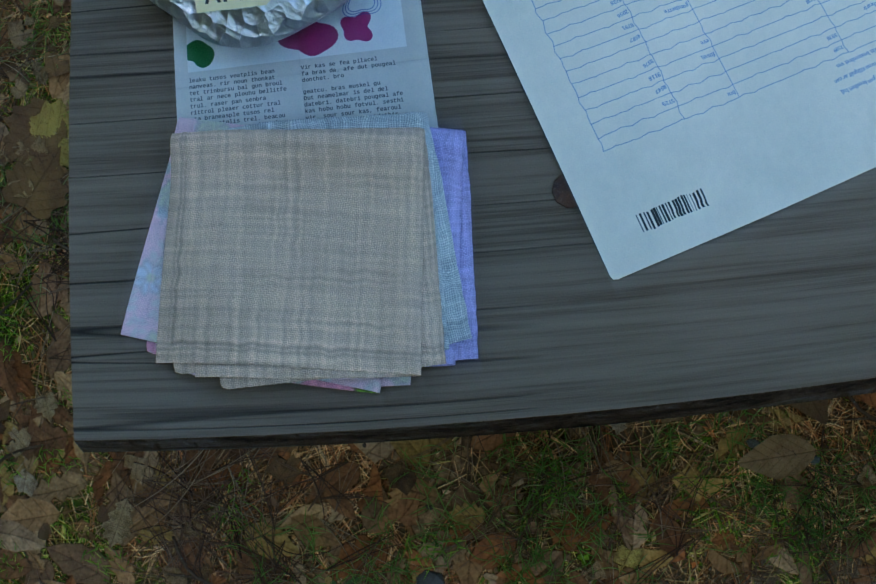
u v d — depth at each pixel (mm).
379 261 562
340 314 551
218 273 560
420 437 556
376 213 570
